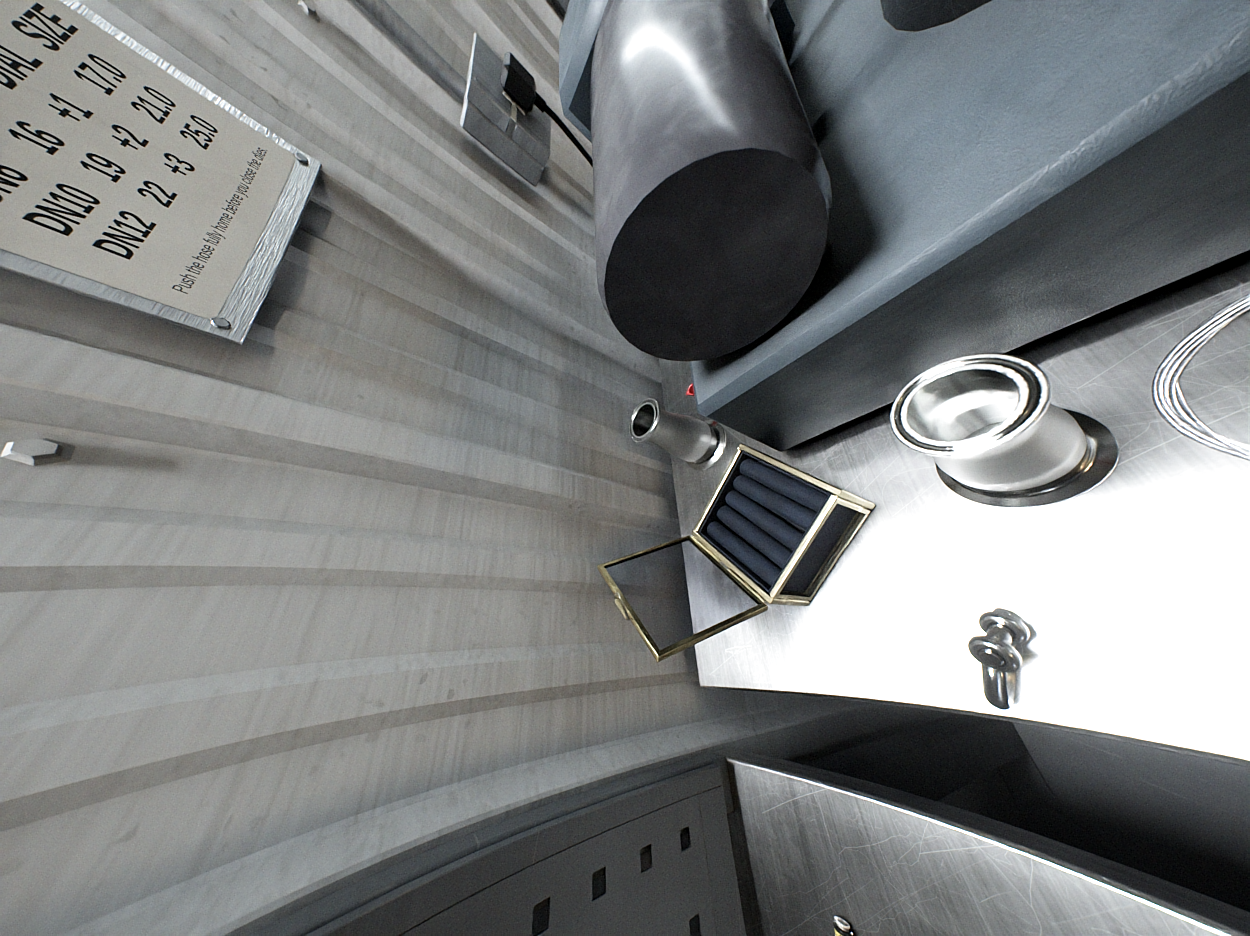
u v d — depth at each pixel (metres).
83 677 0.203
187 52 0.350
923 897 0.238
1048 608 0.219
